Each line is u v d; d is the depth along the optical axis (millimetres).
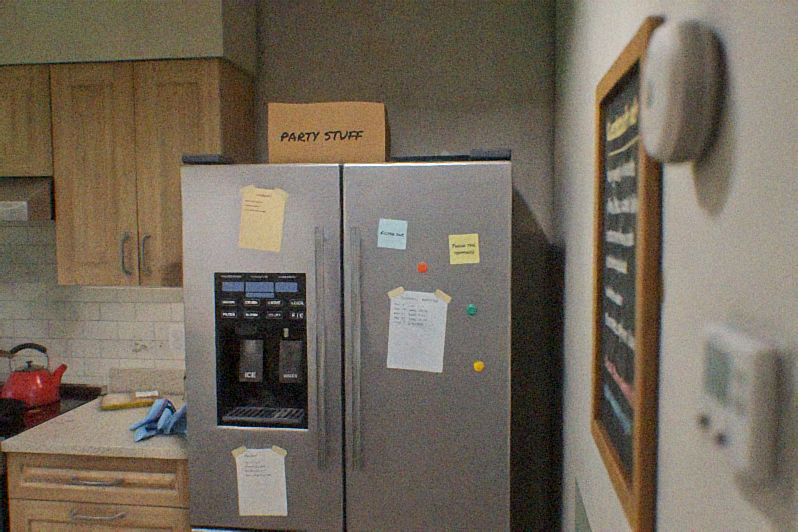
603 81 1178
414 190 1884
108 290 2819
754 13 539
